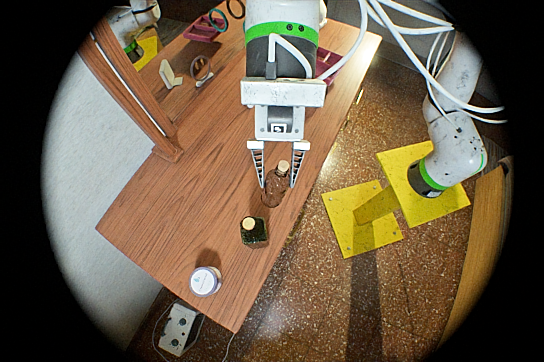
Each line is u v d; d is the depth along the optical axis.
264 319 1.094
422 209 0.684
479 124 1.657
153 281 0.959
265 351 1.027
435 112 0.594
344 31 0.844
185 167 0.578
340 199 1.361
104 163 0.483
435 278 1.165
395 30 0.207
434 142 0.599
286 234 0.507
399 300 1.124
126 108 0.382
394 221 1.302
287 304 1.126
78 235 0.479
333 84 0.709
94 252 0.553
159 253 0.485
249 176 0.568
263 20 0.233
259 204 0.537
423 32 0.214
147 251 0.486
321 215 1.331
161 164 0.582
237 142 0.612
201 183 0.559
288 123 0.271
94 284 0.589
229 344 1.038
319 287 1.162
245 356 1.015
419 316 1.081
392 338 1.040
